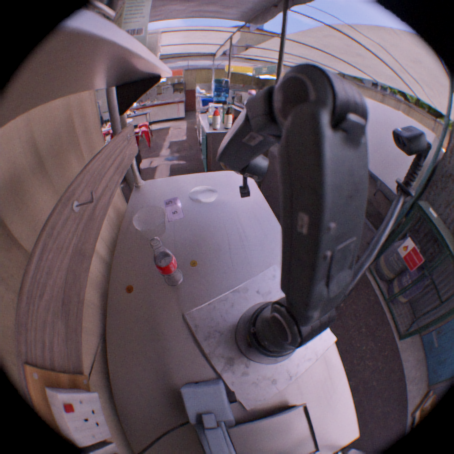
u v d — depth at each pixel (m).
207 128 1.438
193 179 0.775
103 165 0.331
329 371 0.270
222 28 1.217
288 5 0.330
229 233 0.562
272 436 0.141
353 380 0.699
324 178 0.082
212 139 1.448
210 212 0.625
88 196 0.269
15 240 0.118
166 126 4.589
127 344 0.296
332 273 0.113
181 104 4.829
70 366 0.098
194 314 0.364
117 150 0.410
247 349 0.279
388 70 0.883
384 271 1.252
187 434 0.154
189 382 0.260
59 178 0.295
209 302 0.388
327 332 0.334
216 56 2.929
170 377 0.261
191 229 0.563
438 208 0.735
